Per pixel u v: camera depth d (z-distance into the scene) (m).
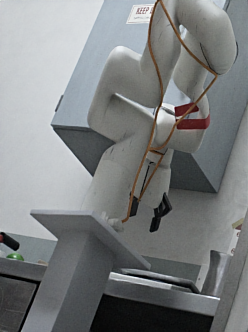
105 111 2.010
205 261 2.738
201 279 2.671
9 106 3.563
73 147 2.971
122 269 2.244
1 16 3.923
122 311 2.104
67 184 3.183
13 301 2.161
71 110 2.889
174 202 2.918
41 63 3.620
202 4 1.934
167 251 2.824
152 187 2.300
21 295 2.160
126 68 1.967
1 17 3.919
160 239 2.862
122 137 2.023
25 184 3.280
